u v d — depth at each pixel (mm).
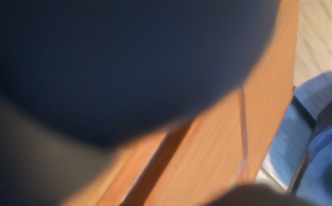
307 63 180
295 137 226
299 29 168
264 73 129
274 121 167
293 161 246
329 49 167
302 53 177
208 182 101
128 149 68
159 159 77
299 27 167
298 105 210
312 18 160
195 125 82
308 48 173
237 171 126
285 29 139
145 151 71
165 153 77
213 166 101
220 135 99
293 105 208
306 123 213
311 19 161
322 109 197
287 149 239
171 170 77
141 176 75
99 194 63
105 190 64
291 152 240
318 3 154
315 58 175
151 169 75
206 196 103
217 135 97
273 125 167
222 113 96
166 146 79
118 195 66
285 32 140
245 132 121
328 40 164
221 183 112
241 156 125
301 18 163
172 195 81
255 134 142
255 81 122
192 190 92
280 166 258
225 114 98
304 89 193
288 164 252
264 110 144
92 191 63
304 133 219
